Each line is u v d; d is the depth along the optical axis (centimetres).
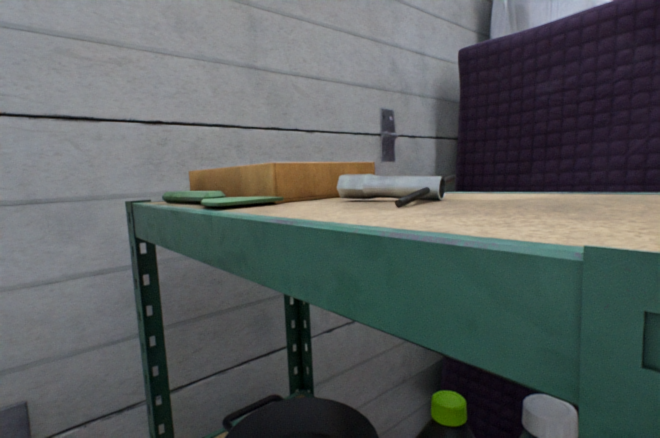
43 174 58.1
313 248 21.0
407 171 114.7
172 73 69.4
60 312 60.5
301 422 64.5
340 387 101.7
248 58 79.0
